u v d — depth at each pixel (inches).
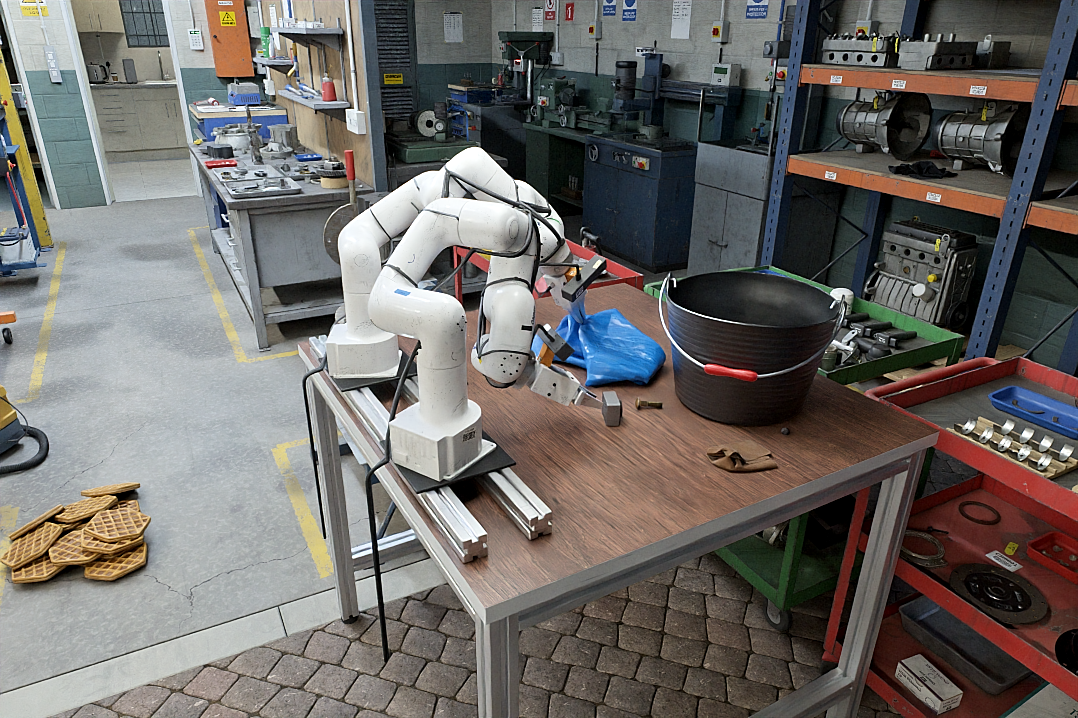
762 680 77.34
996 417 63.71
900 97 132.71
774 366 53.55
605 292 85.50
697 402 57.79
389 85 308.31
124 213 265.40
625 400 60.82
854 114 142.45
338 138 170.64
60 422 126.30
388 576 91.53
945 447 58.34
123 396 135.25
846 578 70.09
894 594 89.24
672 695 75.52
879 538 61.29
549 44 279.51
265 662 79.11
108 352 153.28
